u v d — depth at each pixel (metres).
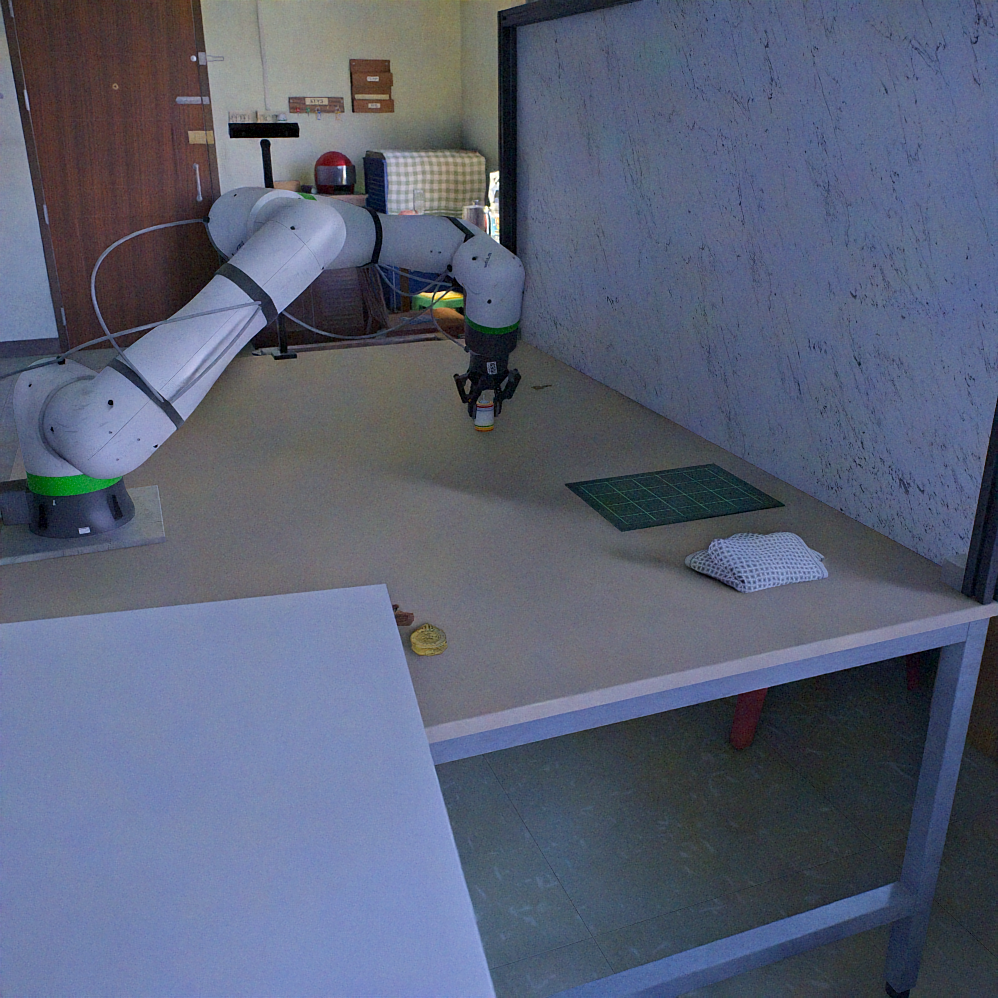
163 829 0.593
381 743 0.673
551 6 2.267
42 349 5.764
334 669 0.763
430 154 5.700
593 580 1.358
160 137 5.619
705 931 1.691
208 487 1.703
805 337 1.614
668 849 1.880
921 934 1.512
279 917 0.527
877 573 1.376
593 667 1.145
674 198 1.936
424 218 1.775
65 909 0.533
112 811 0.608
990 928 1.695
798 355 1.637
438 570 1.390
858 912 1.444
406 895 0.542
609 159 2.167
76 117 5.434
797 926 1.419
